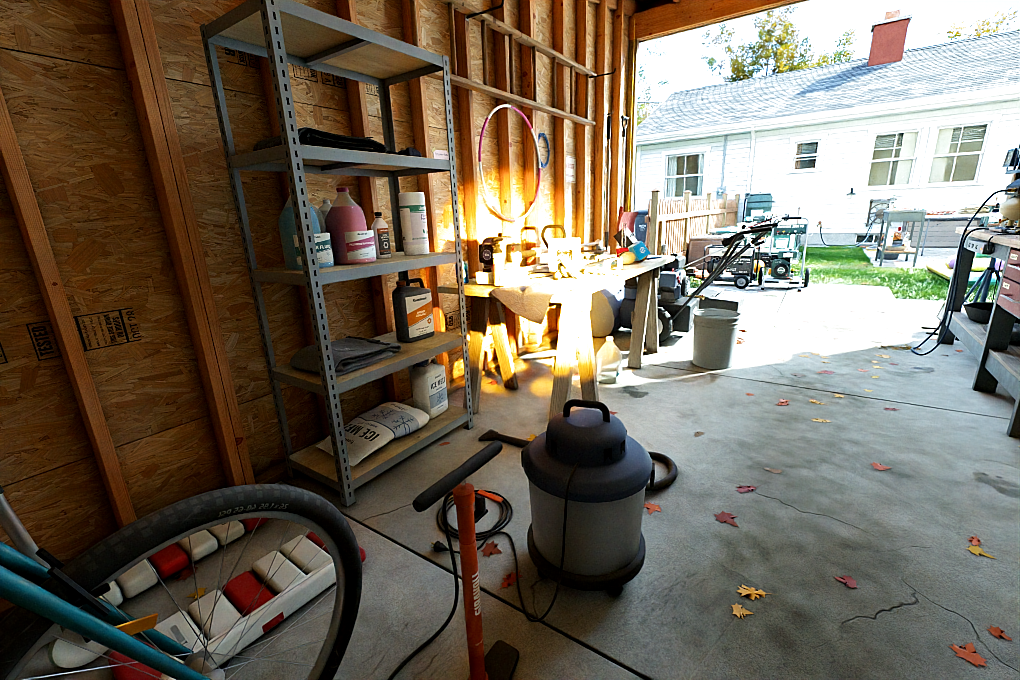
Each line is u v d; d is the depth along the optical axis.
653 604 1.277
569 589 1.340
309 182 2.004
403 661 1.134
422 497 0.797
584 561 1.250
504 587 1.357
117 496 1.495
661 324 3.606
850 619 1.204
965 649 1.110
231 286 1.789
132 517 1.536
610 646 1.160
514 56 3.121
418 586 1.374
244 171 1.777
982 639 1.136
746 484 1.803
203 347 1.653
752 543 1.488
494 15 2.874
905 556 1.407
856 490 1.736
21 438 1.354
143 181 1.519
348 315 2.260
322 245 1.665
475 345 2.531
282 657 1.168
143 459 1.617
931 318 4.110
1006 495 1.670
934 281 5.681
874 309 4.532
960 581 1.308
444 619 1.258
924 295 5.010
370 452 1.901
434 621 1.253
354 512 1.736
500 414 2.528
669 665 1.105
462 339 2.227
